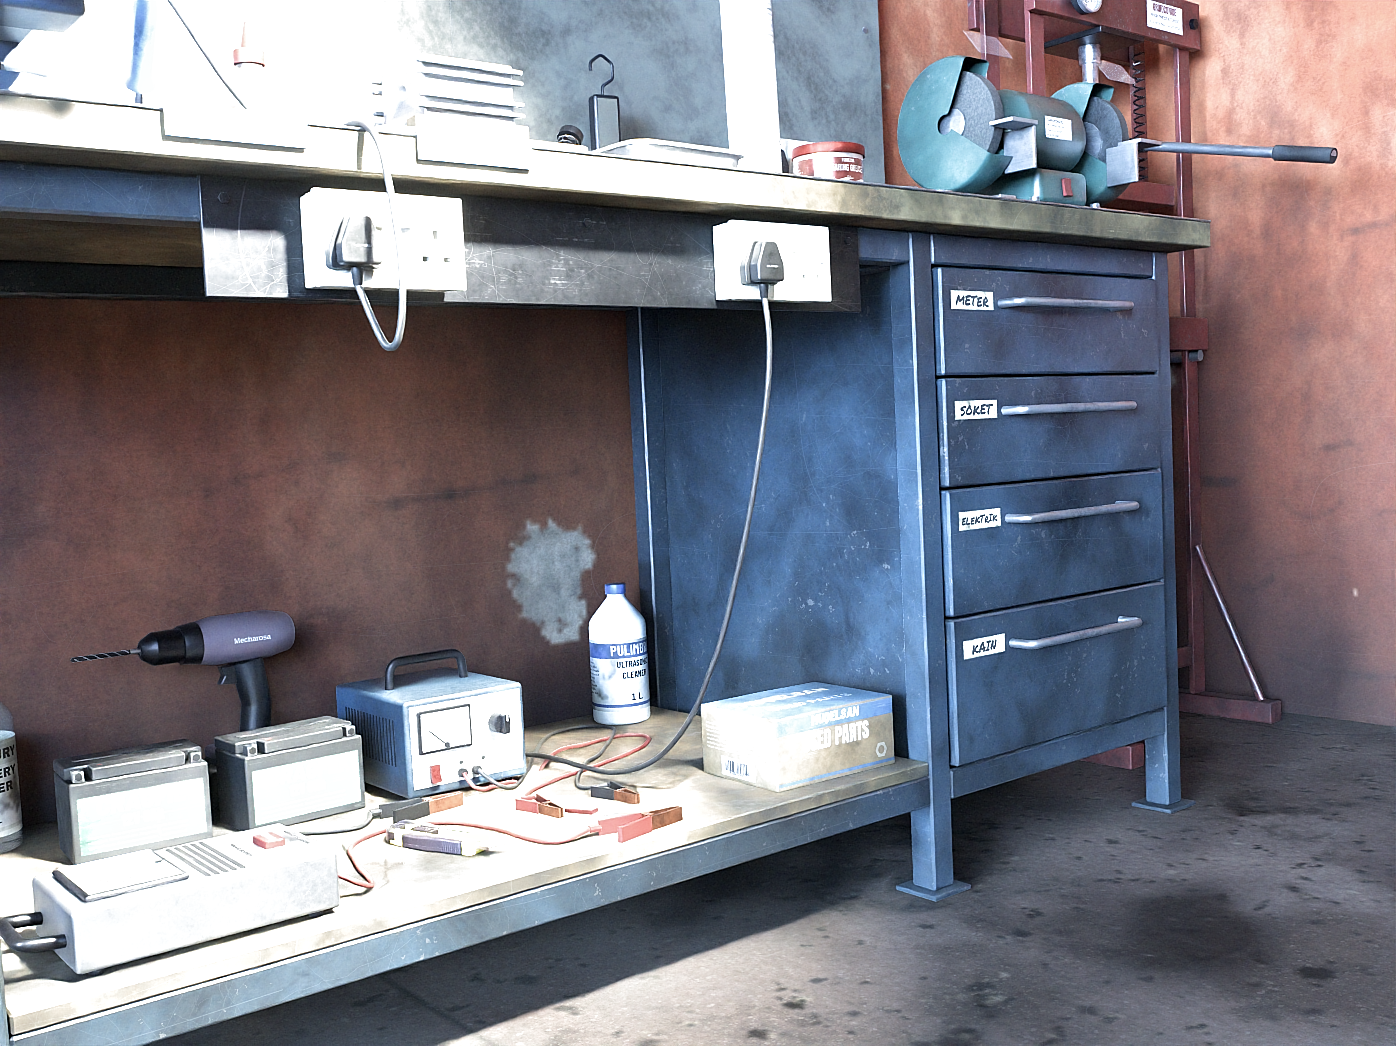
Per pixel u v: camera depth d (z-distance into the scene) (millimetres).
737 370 2081
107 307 1749
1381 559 2604
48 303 1705
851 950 1628
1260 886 1776
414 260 1265
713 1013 1470
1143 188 2681
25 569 1695
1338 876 1799
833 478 1939
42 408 1704
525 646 2150
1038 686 1915
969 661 1821
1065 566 1948
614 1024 1454
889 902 1786
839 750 1734
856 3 2514
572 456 2198
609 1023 1457
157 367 1790
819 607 1982
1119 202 2675
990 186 2037
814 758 1709
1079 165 2128
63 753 1727
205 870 1261
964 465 1807
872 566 1893
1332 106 2609
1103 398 1996
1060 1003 1452
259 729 1682
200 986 1200
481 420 2093
